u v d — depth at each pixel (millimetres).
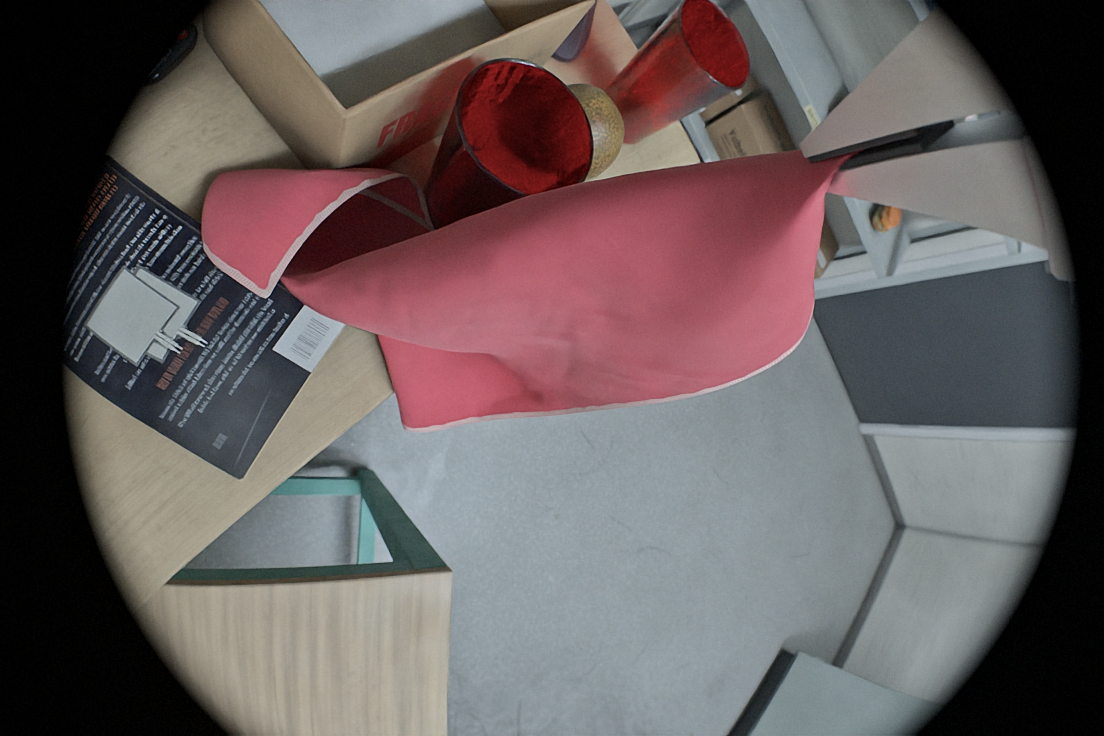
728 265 134
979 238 1302
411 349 292
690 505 1522
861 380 2017
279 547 893
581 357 237
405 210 295
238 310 235
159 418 212
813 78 1189
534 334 230
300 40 255
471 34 318
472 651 1096
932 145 82
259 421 236
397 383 289
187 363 220
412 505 1049
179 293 219
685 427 1531
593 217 150
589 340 215
